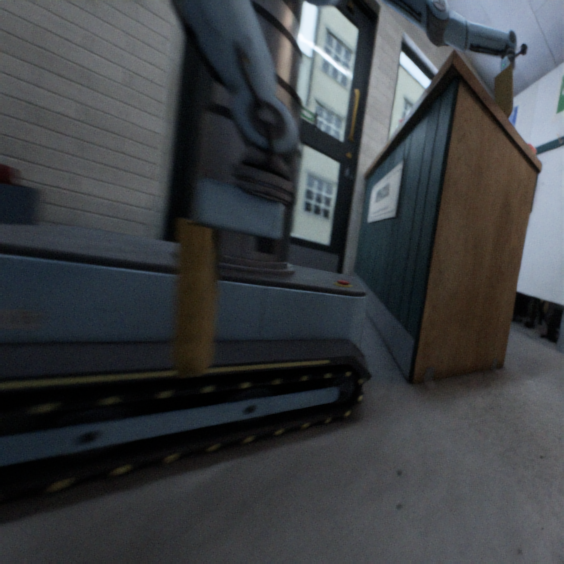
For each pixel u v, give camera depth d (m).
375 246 1.269
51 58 0.947
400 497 0.349
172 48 1.153
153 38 1.107
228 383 0.342
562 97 1.924
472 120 0.692
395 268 0.907
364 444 0.424
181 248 0.226
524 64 2.337
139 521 0.247
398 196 0.961
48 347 0.267
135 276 0.312
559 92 1.956
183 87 1.246
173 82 1.191
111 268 0.298
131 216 1.135
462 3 1.965
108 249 0.327
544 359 1.369
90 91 1.016
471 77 0.653
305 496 0.315
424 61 2.167
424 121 0.806
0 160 0.907
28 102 0.928
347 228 1.936
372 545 0.283
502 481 0.430
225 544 0.249
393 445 0.441
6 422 0.301
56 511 0.238
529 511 0.387
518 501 0.399
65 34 0.960
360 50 1.861
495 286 0.901
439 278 0.690
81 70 0.995
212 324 0.288
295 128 0.296
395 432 0.474
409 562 0.277
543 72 2.363
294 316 0.447
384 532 0.300
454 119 0.644
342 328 0.514
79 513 0.241
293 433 0.405
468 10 2.004
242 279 0.389
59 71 0.963
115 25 1.035
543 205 1.965
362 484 0.352
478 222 0.777
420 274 0.684
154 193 1.173
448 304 0.732
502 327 0.981
